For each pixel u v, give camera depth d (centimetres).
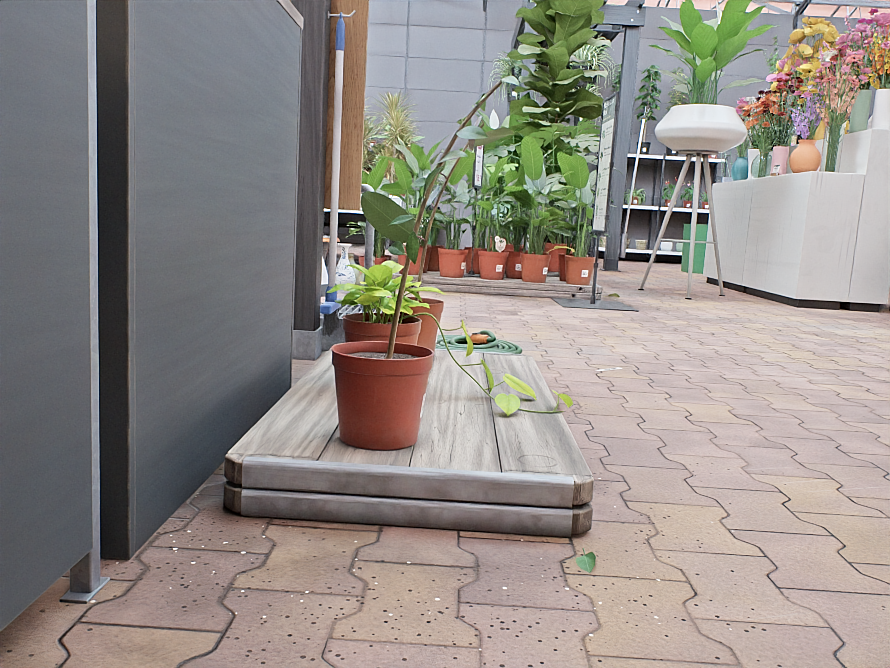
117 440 99.4
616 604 97.8
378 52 1036.2
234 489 117.9
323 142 236.7
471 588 99.8
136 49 94.6
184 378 118.7
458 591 98.8
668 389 230.0
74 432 84.7
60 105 77.6
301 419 142.2
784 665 86.2
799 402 222.8
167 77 104.9
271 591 95.9
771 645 90.3
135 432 101.4
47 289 77.3
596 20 630.7
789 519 130.6
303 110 231.0
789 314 468.3
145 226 100.6
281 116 170.3
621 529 122.1
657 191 1055.9
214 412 134.9
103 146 93.9
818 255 506.8
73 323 83.0
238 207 141.8
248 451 122.0
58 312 79.7
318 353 247.0
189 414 122.0
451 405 159.3
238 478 117.6
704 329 373.8
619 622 93.5
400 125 605.8
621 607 97.1
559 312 408.3
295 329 240.8
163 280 107.9
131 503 101.3
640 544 116.7
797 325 413.5
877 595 104.6
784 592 103.9
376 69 1039.5
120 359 97.8
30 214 73.4
